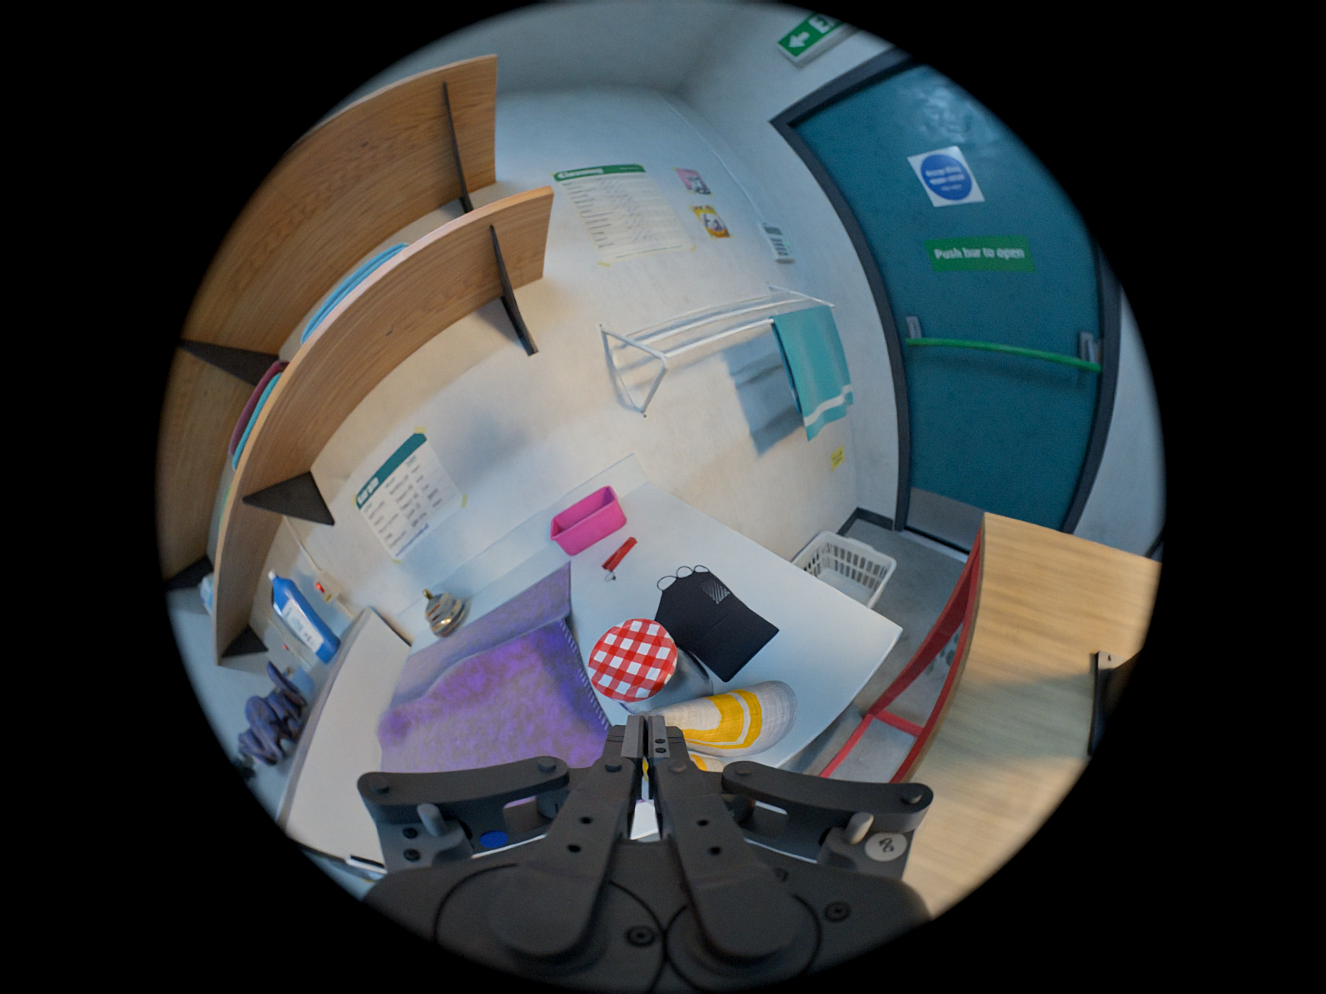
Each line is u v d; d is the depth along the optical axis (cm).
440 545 50.4
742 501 85.4
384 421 37.5
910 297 48.2
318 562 30.0
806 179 38.8
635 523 52.4
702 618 26.6
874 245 45.1
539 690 25.4
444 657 36.3
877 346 71.6
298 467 20.5
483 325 43.0
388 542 43.1
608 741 6.8
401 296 19.2
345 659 20.8
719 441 75.7
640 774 5.2
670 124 30.8
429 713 22.3
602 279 50.5
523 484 56.8
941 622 19.6
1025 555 6.8
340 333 13.2
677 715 9.3
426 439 43.9
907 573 86.1
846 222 44.4
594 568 45.0
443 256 18.7
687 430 70.6
